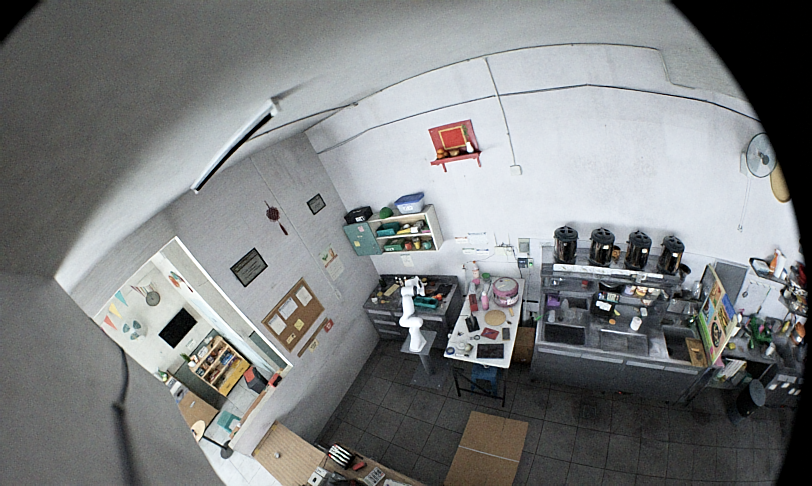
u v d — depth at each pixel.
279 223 2.377
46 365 0.252
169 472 0.376
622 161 1.001
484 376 2.400
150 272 3.633
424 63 1.033
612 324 1.670
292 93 0.811
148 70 0.194
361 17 0.334
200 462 0.551
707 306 0.845
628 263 1.341
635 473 1.177
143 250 1.446
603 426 1.694
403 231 2.690
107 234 0.873
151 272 3.648
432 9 0.333
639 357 1.323
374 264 3.646
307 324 2.835
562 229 1.634
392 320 3.385
